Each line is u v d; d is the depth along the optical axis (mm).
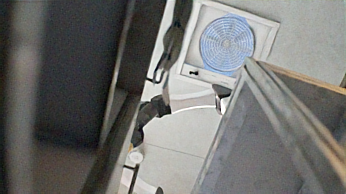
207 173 678
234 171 720
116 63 370
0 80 124
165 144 2108
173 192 2287
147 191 1199
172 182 2247
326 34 1730
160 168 2195
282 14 1719
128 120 564
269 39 1772
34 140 412
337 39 1730
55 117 425
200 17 1767
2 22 113
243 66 615
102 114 420
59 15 366
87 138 437
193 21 1748
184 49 1817
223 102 1001
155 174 2219
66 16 366
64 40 379
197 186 724
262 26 1773
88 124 427
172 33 632
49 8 362
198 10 1721
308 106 644
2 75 123
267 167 713
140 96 688
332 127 664
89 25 370
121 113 578
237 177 727
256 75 515
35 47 119
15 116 116
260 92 474
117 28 371
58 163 384
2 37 116
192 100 1091
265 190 743
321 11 1684
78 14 365
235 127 628
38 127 430
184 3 605
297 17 1716
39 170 358
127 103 628
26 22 104
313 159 271
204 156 2139
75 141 429
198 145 2104
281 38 1775
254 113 655
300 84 585
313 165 277
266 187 739
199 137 2078
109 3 358
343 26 1695
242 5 1715
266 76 487
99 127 428
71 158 403
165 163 2176
